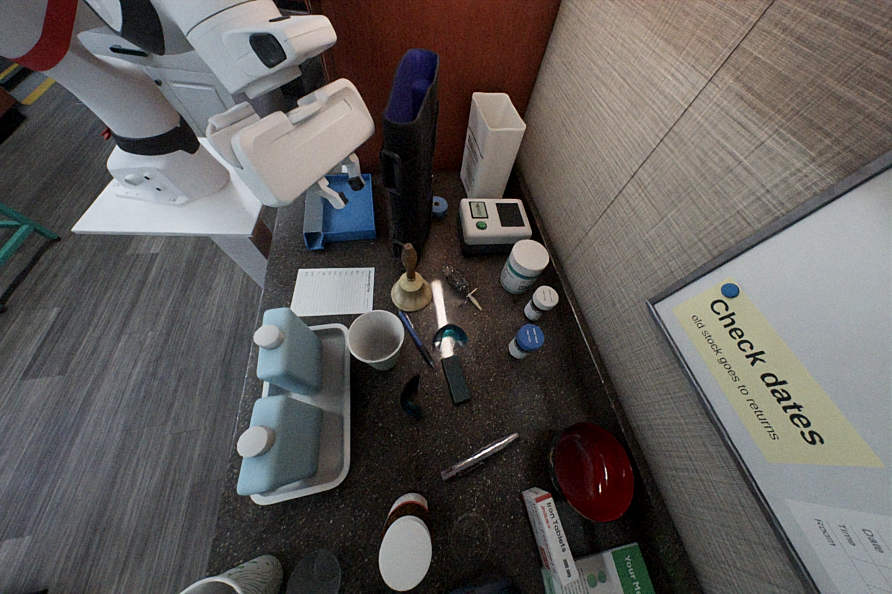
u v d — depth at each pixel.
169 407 1.148
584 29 0.445
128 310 1.322
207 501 1.018
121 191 0.609
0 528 0.918
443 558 0.360
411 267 0.447
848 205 0.193
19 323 1.234
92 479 1.007
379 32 0.484
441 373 0.481
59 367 1.169
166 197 0.615
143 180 0.590
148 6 0.235
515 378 0.493
